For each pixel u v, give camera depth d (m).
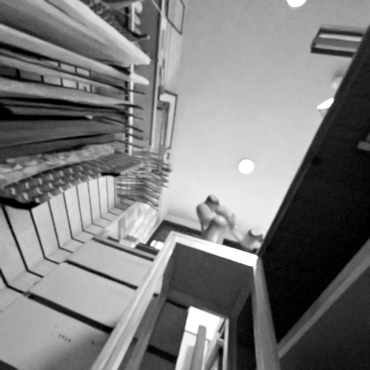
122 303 0.874
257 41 1.939
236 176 2.631
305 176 0.540
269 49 1.940
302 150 2.260
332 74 1.889
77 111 0.585
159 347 0.742
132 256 1.144
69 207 1.142
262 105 2.173
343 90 0.454
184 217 3.202
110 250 1.157
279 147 2.316
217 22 1.962
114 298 0.889
